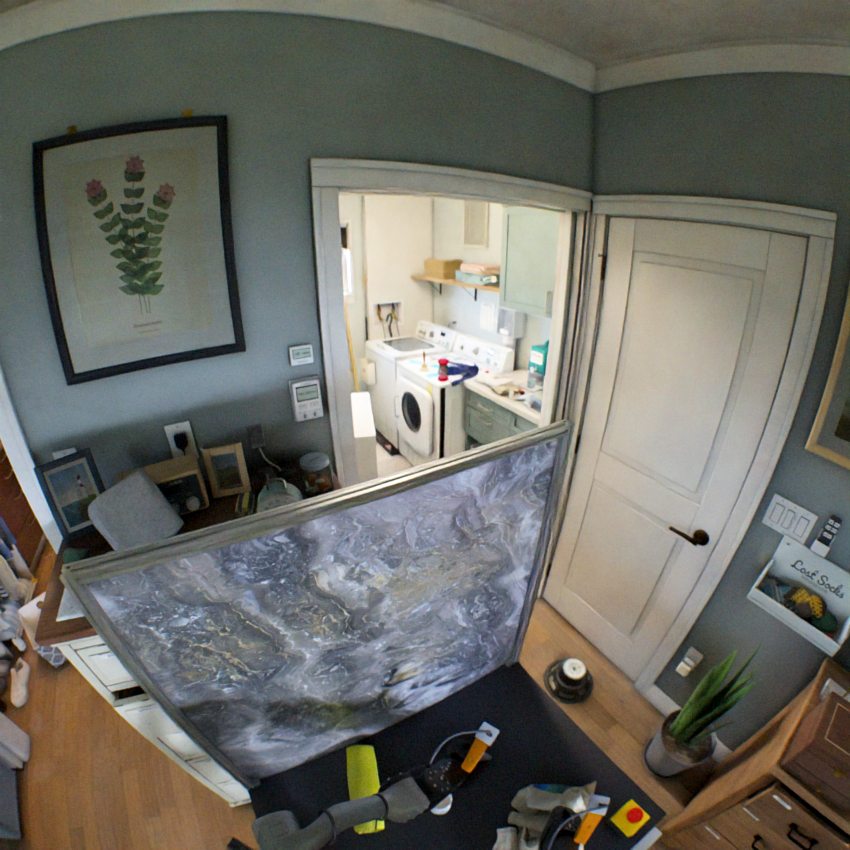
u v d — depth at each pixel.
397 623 0.723
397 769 0.792
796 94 0.567
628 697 1.528
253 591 0.526
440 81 0.902
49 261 0.630
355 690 0.753
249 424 1.044
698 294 1.076
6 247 0.570
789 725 0.690
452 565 0.734
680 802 1.005
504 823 0.651
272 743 0.697
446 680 0.937
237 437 1.040
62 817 0.771
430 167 0.983
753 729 0.995
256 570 0.516
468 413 2.948
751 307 0.934
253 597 0.530
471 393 2.855
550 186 1.193
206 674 0.538
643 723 1.390
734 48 0.623
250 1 0.587
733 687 0.996
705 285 1.046
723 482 1.123
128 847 0.782
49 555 2.242
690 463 1.231
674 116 0.926
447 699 0.978
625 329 1.368
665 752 1.075
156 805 1.001
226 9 0.578
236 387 0.989
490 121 1.022
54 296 0.663
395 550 0.638
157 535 0.732
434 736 0.876
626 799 0.656
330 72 0.772
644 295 1.256
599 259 1.365
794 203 0.717
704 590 1.213
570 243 1.413
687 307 1.123
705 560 1.216
